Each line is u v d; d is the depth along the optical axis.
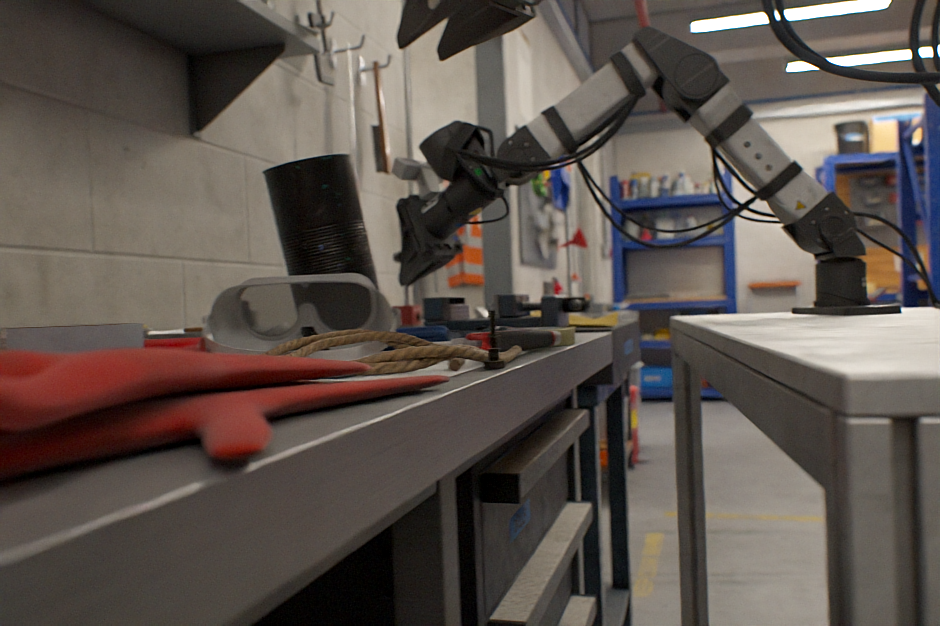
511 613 0.772
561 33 4.780
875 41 5.961
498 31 0.657
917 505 0.298
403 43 0.639
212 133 1.416
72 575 0.191
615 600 1.895
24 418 0.222
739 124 1.080
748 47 6.025
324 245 0.902
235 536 0.256
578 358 0.937
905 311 1.093
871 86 7.117
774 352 0.438
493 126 3.541
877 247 7.057
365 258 0.931
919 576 0.299
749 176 1.098
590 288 6.444
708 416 6.258
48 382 0.240
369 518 0.356
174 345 0.750
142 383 0.283
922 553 0.296
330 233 0.903
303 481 0.300
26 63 1.030
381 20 2.191
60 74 1.084
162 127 1.286
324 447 0.317
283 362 0.417
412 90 4.362
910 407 0.295
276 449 0.296
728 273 6.976
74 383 0.249
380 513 0.368
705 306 7.034
